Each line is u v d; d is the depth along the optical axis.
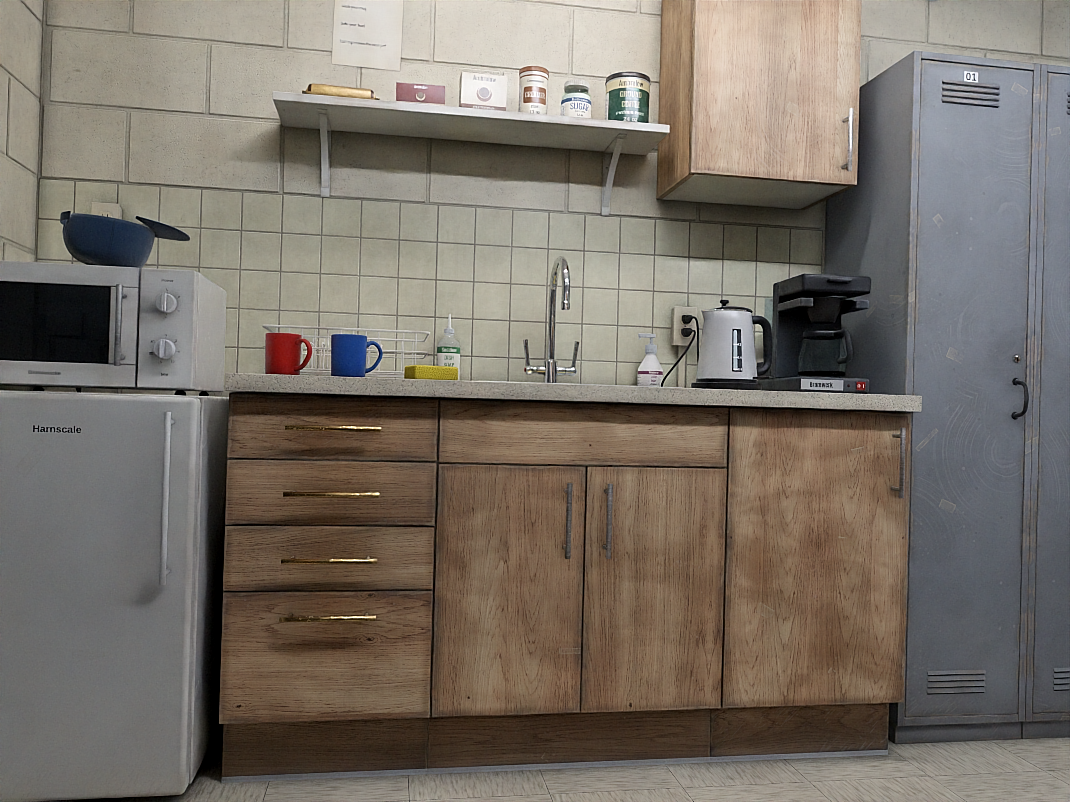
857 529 2.083
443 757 1.982
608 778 1.978
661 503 2.002
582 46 2.550
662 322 2.588
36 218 2.301
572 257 2.543
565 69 2.541
